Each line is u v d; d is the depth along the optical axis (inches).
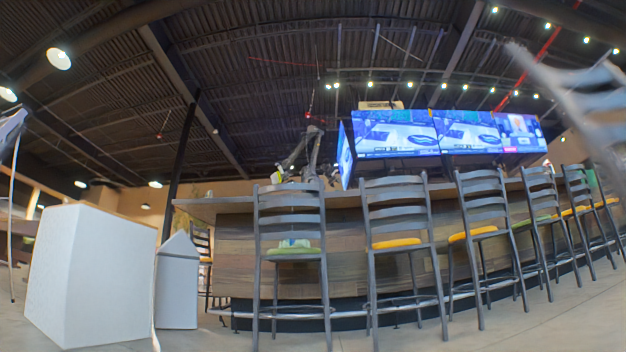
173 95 213.69
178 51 163.16
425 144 155.17
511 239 47.94
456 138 154.66
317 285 66.49
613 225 42.27
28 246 118.21
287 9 144.11
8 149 13.62
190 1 99.03
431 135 156.54
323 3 141.62
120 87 190.45
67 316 25.97
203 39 161.42
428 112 161.23
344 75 207.24
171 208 156.84
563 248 59.07
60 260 30.71
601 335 15.50
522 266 64.19
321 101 241.12
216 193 366.99
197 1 100.13
